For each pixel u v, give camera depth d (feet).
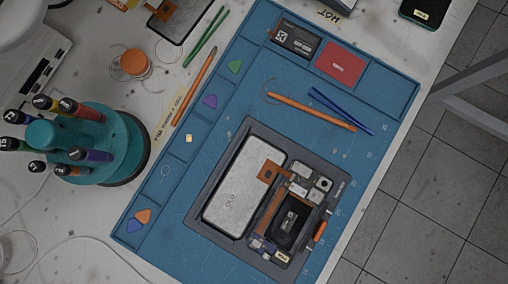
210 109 1.640
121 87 1.664
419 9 1.683
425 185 4.135
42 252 1.569
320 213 1.539
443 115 4.247
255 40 1.682
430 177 4.147
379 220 4.085
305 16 1.707
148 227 1.572
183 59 1.681
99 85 1.665
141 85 1.665
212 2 1.714
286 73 1.661
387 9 1.711
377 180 1.606
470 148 4.190
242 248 1.538
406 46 1.687
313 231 1.529
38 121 1.072
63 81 1.668
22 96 1.556
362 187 1.593
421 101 1.653
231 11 1.711
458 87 3.124
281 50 1.675
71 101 1.114
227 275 1.546
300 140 1.620
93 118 1.279
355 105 1.641
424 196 4.119
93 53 1.686
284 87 1.652
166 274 1.556
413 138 4.205
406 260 4.027
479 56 4.335
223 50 1.686
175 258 1.555
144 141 1.591
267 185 1.547
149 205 1.584
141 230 1.571
